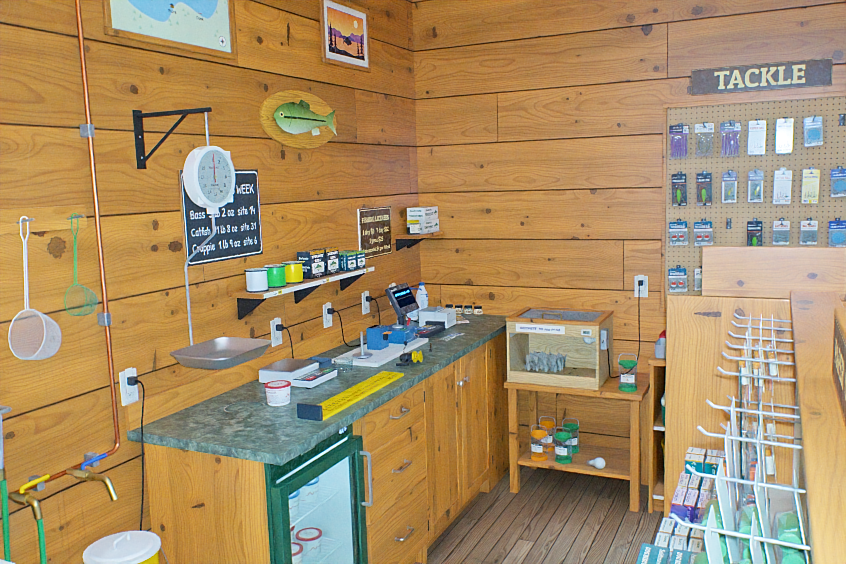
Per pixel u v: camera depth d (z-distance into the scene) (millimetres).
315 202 3550
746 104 3704
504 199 4331
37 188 2215
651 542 3490
